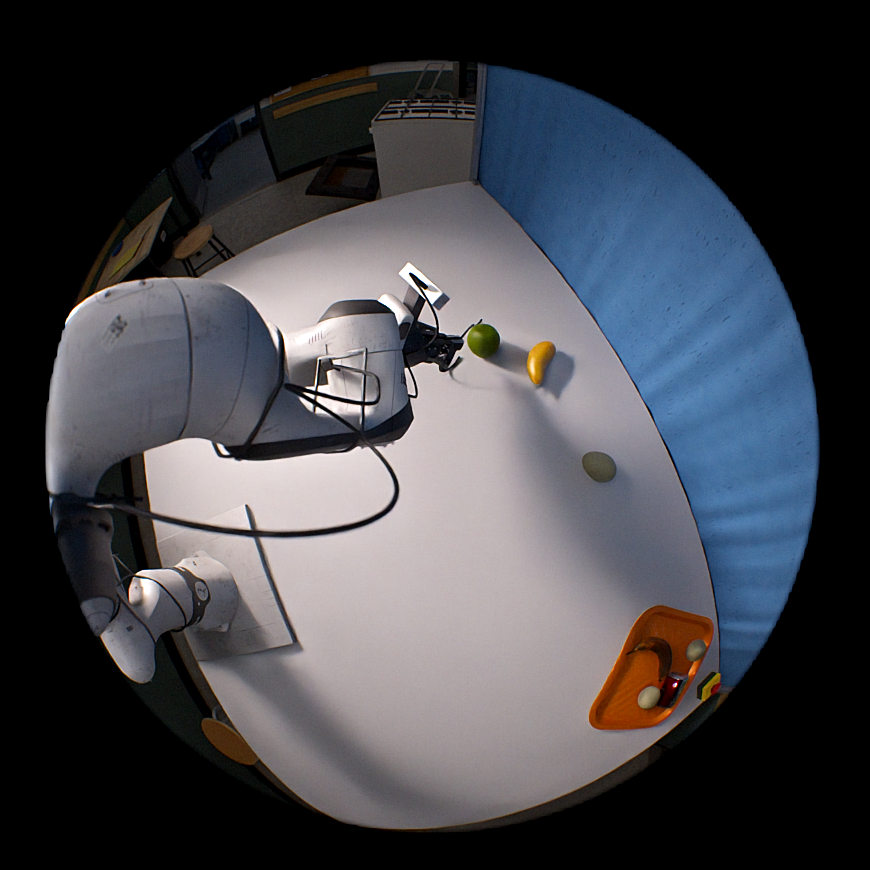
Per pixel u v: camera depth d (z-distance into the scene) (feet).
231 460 2.146
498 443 2.173
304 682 1.749
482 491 2.093
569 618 1.869
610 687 1.704
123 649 0.661
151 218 3.950
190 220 6.563
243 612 1.823
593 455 1.995
